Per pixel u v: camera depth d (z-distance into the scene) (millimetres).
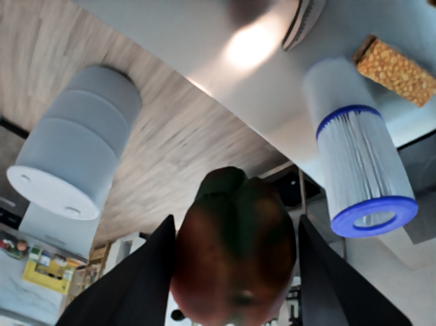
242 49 247
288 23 215
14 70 1274
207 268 104
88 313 68
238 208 110
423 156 324
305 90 278
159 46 254
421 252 736
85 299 74
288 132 339
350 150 260
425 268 943
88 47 1144
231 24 225
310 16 195
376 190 214
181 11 219
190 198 2367
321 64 246
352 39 214
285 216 112
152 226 3153
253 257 103
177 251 118
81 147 947
